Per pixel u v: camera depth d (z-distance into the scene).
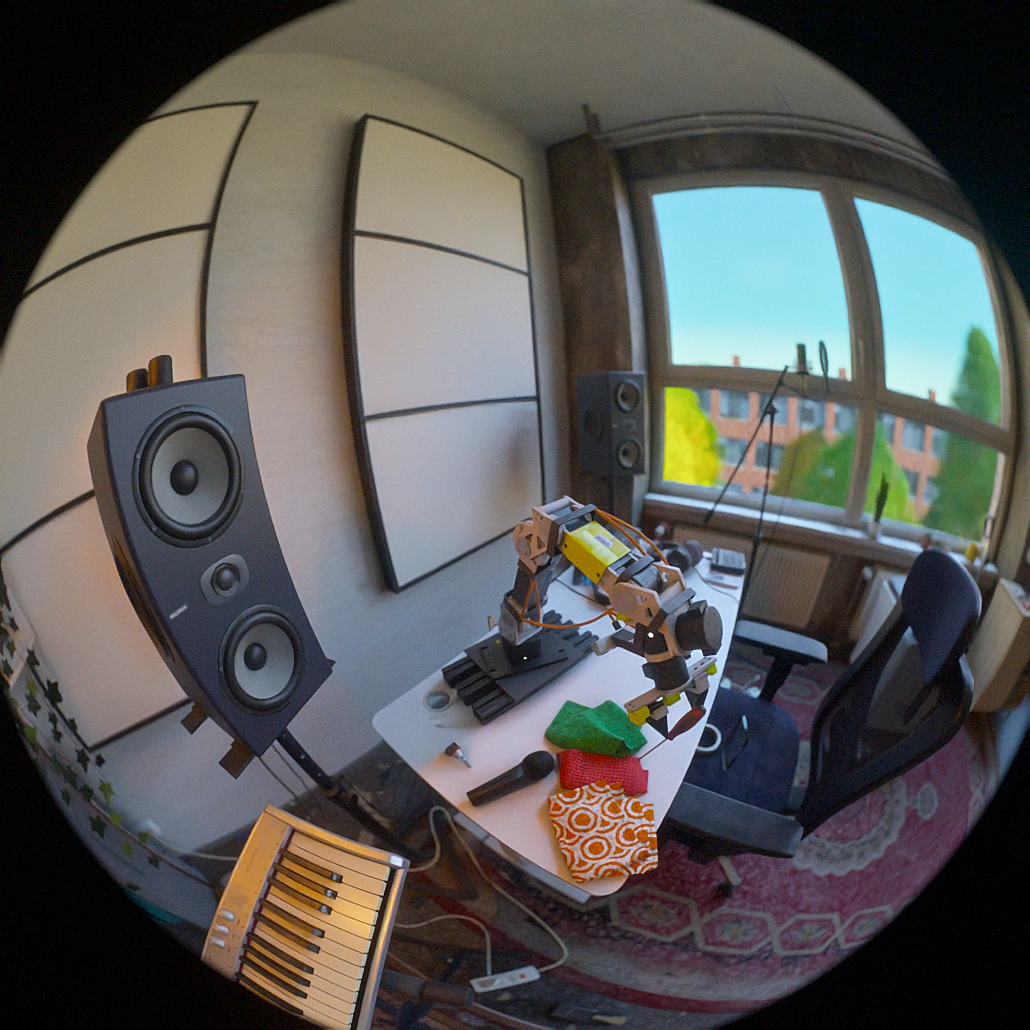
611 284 1.542
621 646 0.517
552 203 1.495
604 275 1.542
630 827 0.351
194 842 0.381
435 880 0.663
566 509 0.527
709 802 0.389
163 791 0.377
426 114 0.695
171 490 0.233
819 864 0.360
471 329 1.212
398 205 0.793
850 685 0.487
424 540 1.236
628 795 0.416
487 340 1.291
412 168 0.756
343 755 1.081
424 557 1.248
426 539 1.243
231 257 0.500
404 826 0.858
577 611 0.953
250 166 0.363
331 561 1.011
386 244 0.828
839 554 1.392
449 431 1.239
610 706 0.589
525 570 0.582
